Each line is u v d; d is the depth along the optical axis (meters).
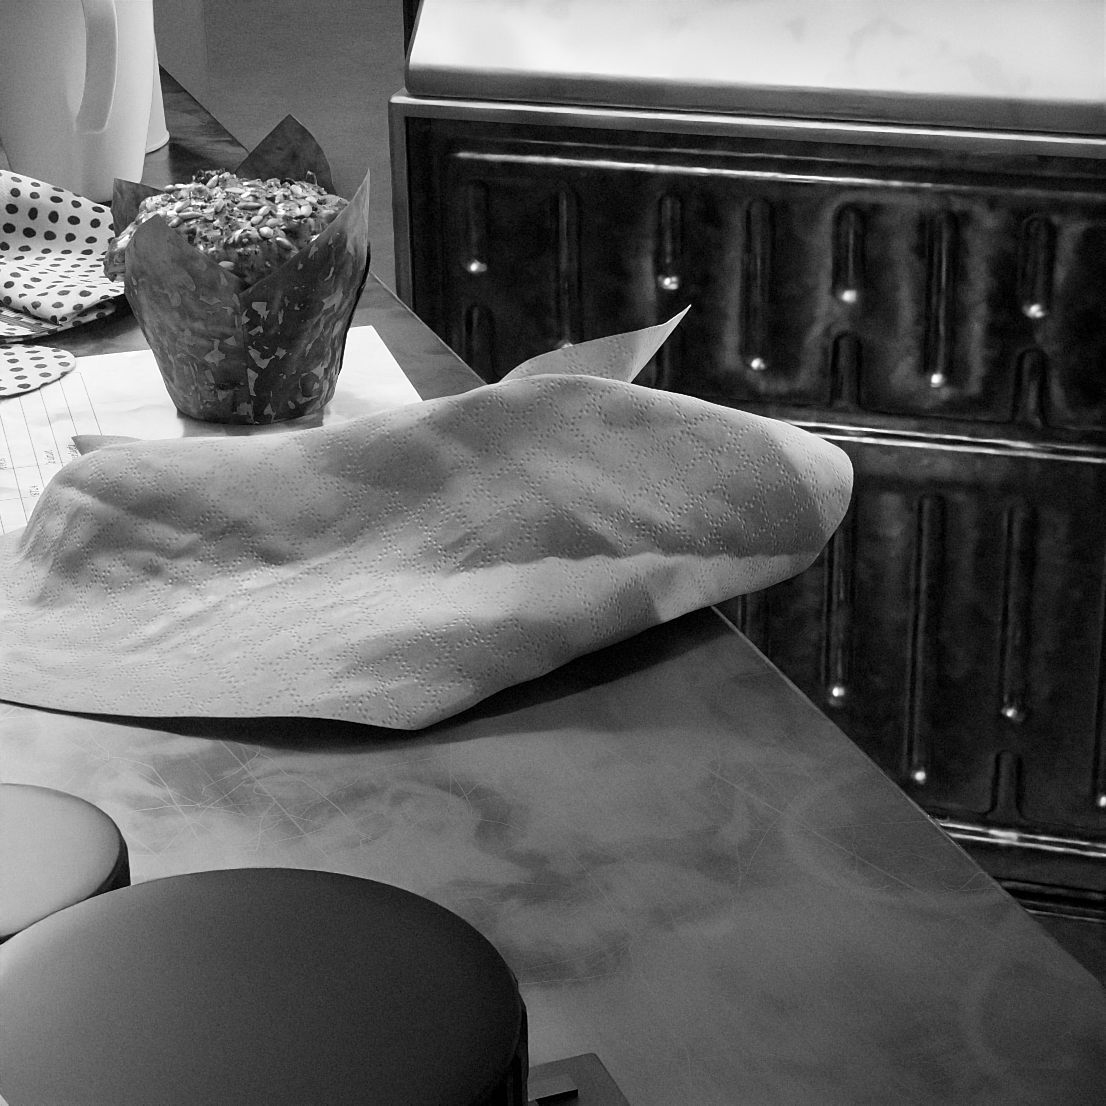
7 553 0.842
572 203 1.946
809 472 0.800
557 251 1.961
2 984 0.397
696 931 0.635
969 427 1.927
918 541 1.967
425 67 1.921
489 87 1.912
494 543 0.758
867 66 1.837
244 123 5.274
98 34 1.122
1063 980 0.613
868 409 1.934
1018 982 0.613
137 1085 0.373
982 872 0.659
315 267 0.913
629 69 1.880
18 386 0.982
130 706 0.741
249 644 0.750
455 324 2.005
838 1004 0.606
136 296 0.928
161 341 0.934
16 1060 0.379
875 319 1.903
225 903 0.417
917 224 1.865
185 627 0.766
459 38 1.922
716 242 1.916
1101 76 1.793
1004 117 1.809
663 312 1.950
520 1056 0.381
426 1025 0.385
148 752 0.723
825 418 1.958
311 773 0.711
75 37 1.156
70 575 0.802
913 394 1.917
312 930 0.409
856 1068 0.583
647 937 0.633
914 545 1.966
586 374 0.792
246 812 0.692
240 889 0.421
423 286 2.017
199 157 1.274
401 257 1.987
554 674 0.762
